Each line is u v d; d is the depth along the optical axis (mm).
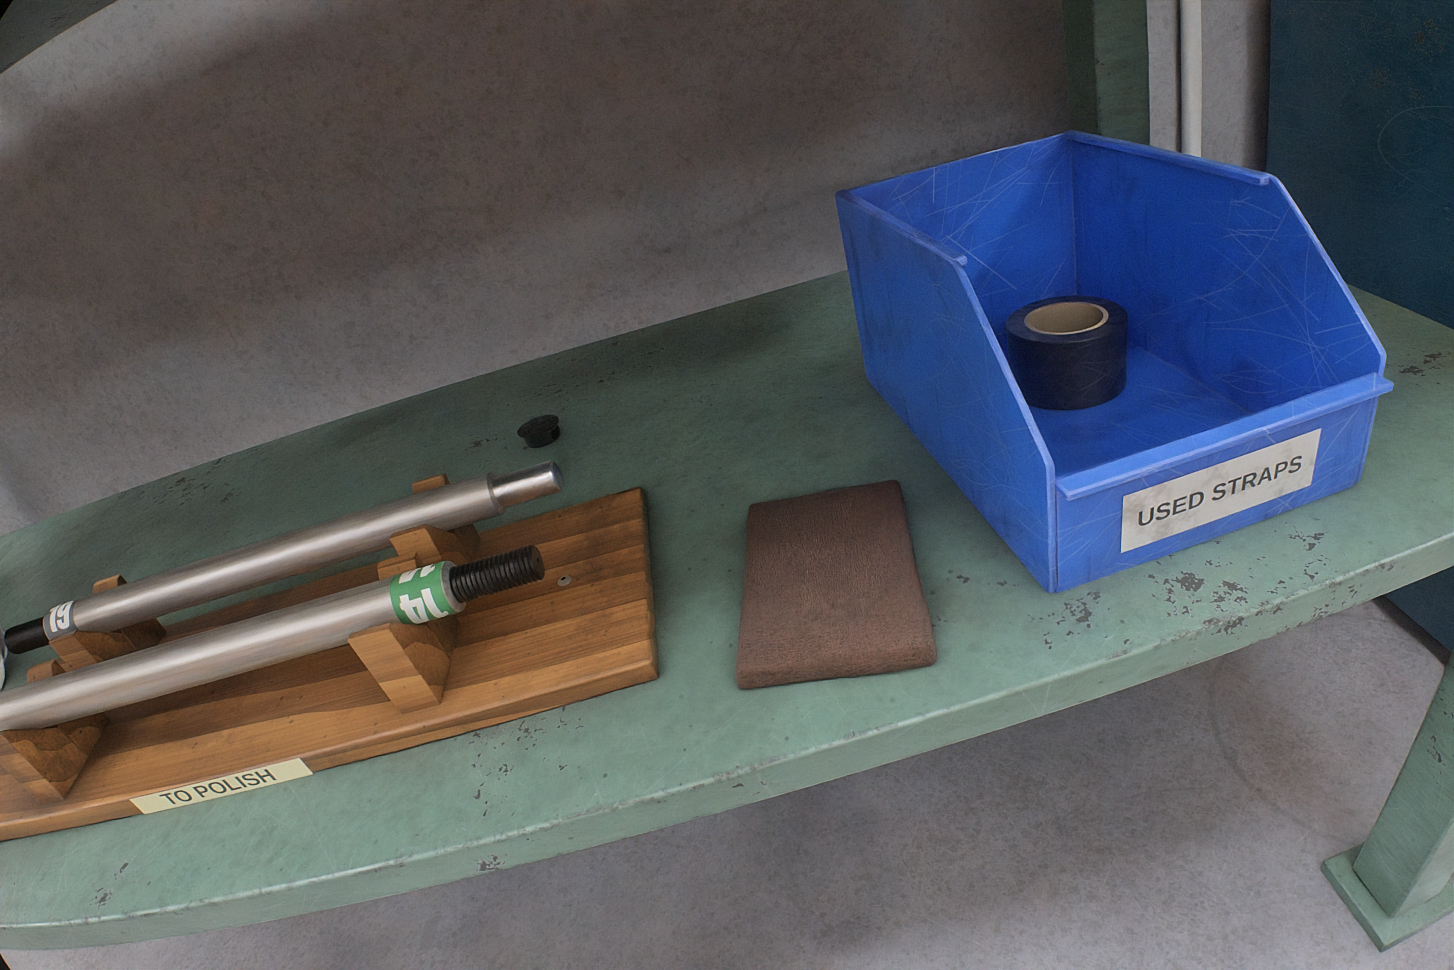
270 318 678
